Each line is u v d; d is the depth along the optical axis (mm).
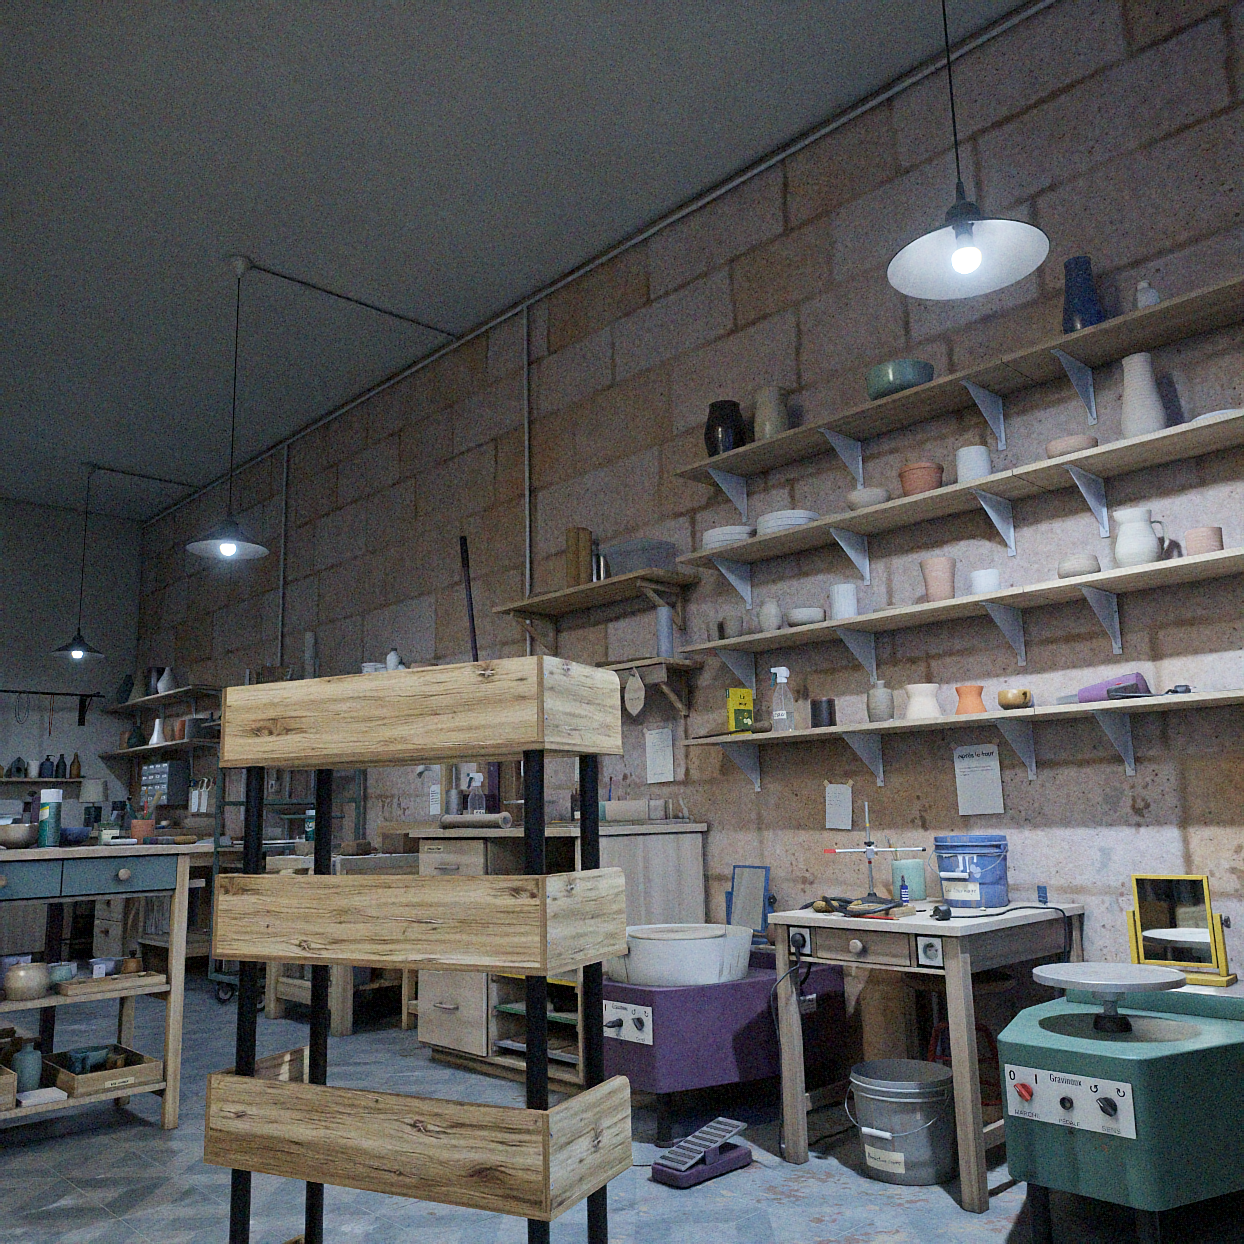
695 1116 3268
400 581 5856
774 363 4038
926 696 3233
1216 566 2689
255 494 7378
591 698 1729
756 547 3766
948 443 3460
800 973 3275
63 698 8339
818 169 3977
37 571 8343
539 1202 1478
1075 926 2955
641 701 3995
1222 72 2953
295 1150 1679
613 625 4550
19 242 4669
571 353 4954
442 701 1677
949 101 3589
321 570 6551
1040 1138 2182
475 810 4410
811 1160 2831
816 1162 2813
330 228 4621
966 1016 2506
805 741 3757
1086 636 3068
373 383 6270
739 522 4084
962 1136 2475
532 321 5206
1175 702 2652
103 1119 3403
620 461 4629
